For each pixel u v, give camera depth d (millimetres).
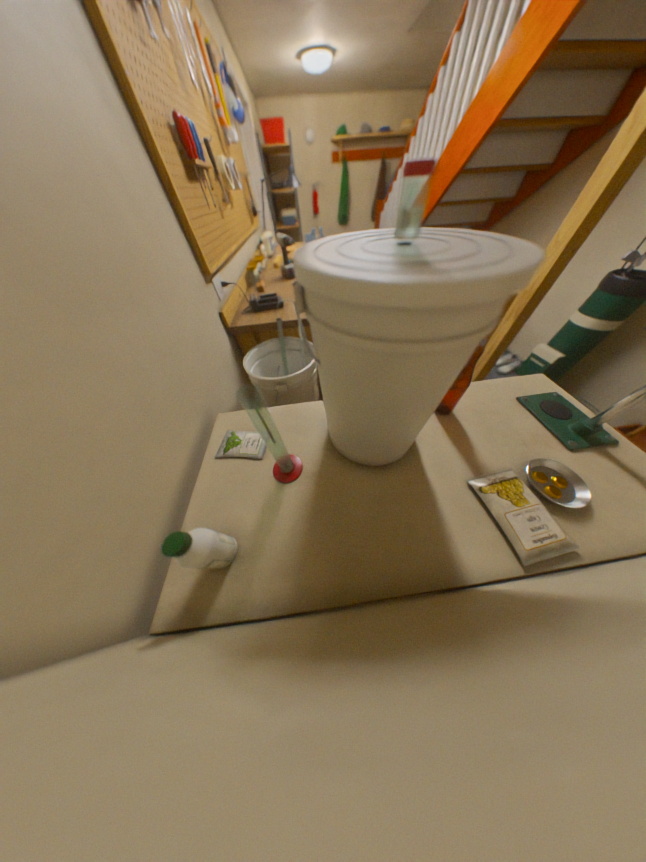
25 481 246
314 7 1366
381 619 255
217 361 795
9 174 261
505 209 1938
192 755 82
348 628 237
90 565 301
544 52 873
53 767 83
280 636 245
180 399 554
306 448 580
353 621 266
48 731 109
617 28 877
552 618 169
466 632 171
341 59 1993
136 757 84
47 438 273
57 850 52
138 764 81
